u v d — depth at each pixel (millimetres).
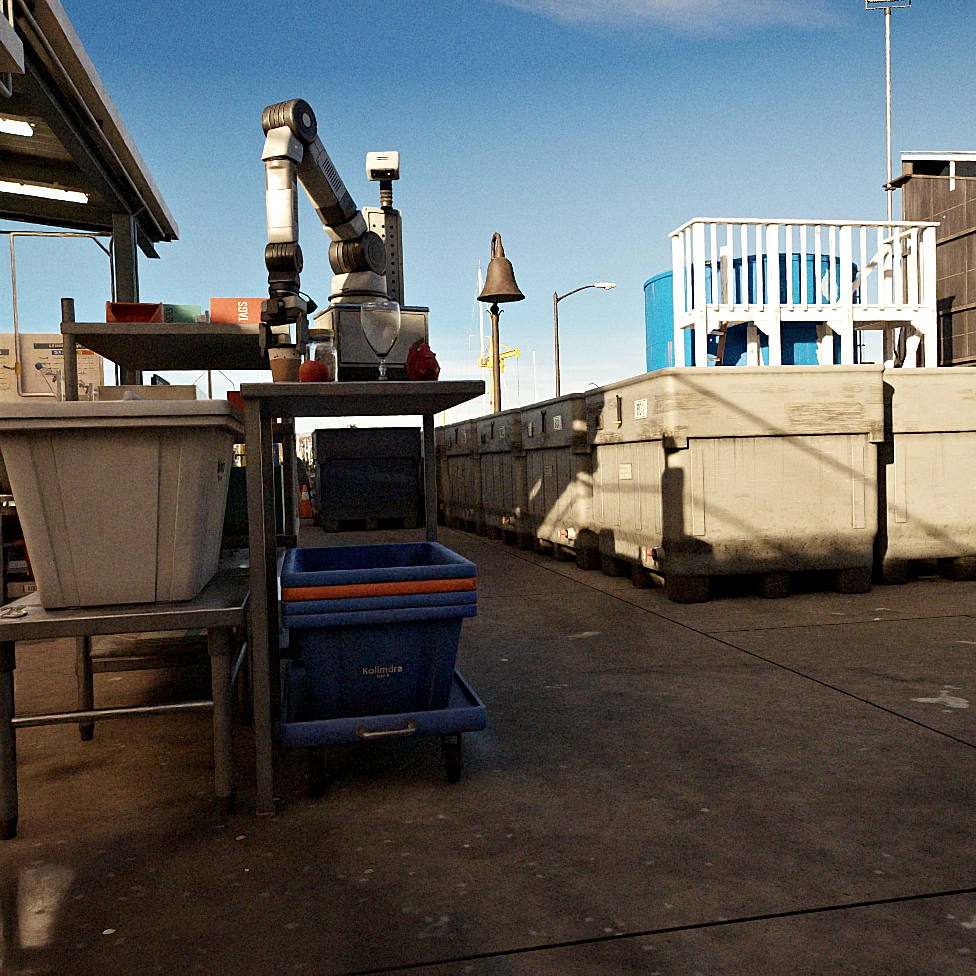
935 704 2469
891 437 4581
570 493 5734
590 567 5645
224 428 1930
